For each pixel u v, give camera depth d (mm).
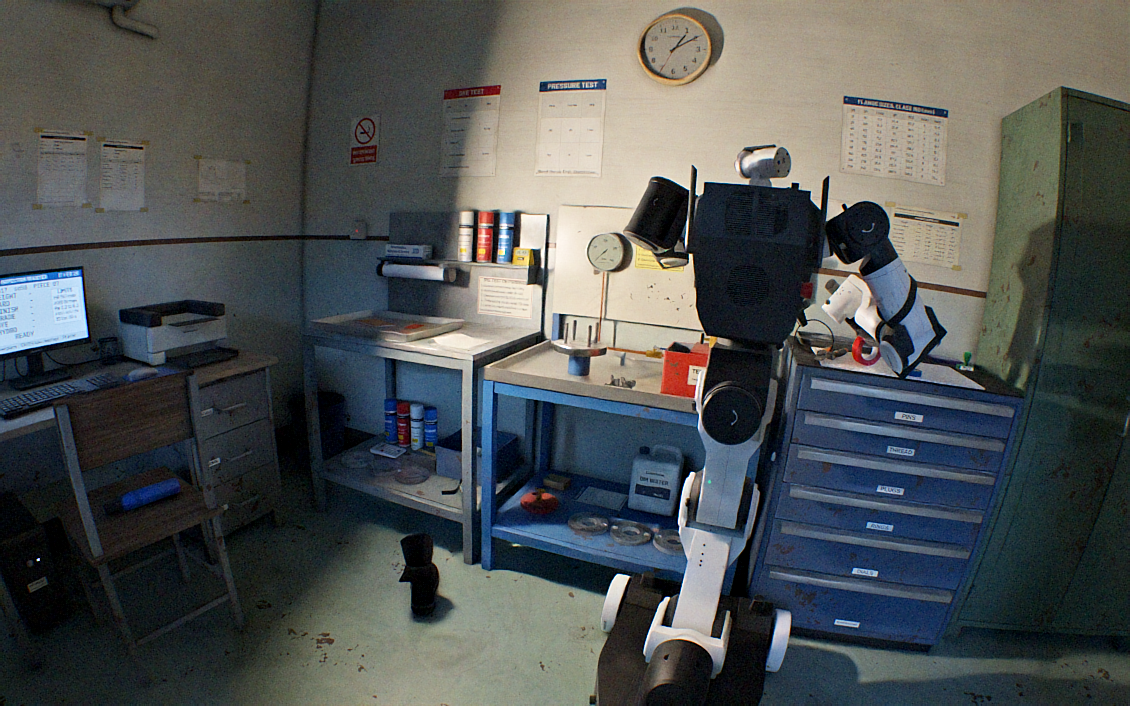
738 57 1799
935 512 1305
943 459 1303
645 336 2162
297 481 2458
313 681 1272
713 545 1299
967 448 1271
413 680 1344
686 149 1950
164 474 1446
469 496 1879
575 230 2126
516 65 2109
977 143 1544
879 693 1289
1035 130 1231
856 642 1520
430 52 2232
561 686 1377
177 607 1433
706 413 966
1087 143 1054
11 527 1103
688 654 1082
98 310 1662
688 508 1316
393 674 1355
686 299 2026
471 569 1924
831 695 1307
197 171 1999
